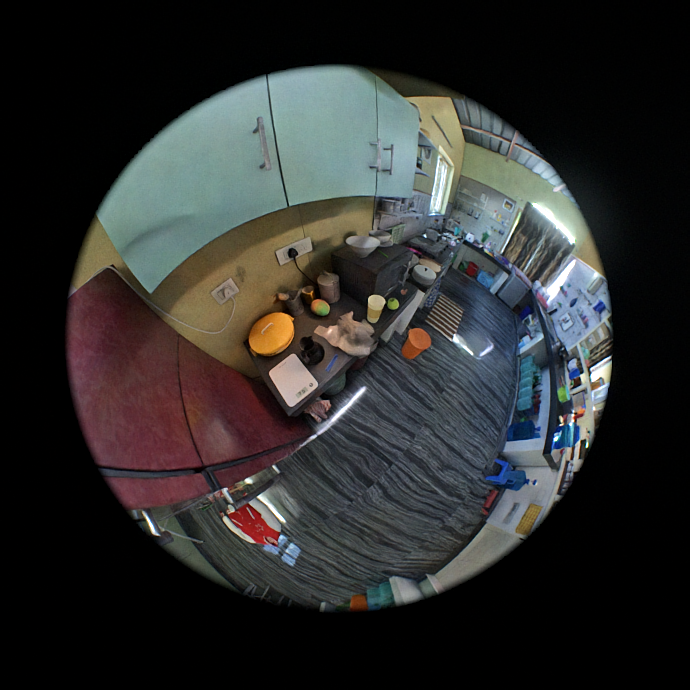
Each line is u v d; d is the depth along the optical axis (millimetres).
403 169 328
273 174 165
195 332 483
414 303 1159
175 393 207
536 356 902
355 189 322
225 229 192
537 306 941
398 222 1080
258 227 442
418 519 533
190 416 214
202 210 125
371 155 226
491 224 1422
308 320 820
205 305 468
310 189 249
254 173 138
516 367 1213
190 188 71
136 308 139
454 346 1543
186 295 369
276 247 571
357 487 856
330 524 615
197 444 173
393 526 539
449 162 734
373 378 1423
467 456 822
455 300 2001
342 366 661
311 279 880
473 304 1953
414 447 1013
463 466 772
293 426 870
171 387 203
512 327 1628
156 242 84
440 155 603
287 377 624
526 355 1103
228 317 601
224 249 399
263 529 475
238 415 437
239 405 500
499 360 1340
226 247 400
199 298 427
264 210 224
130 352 96
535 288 1059
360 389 1371
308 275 840
